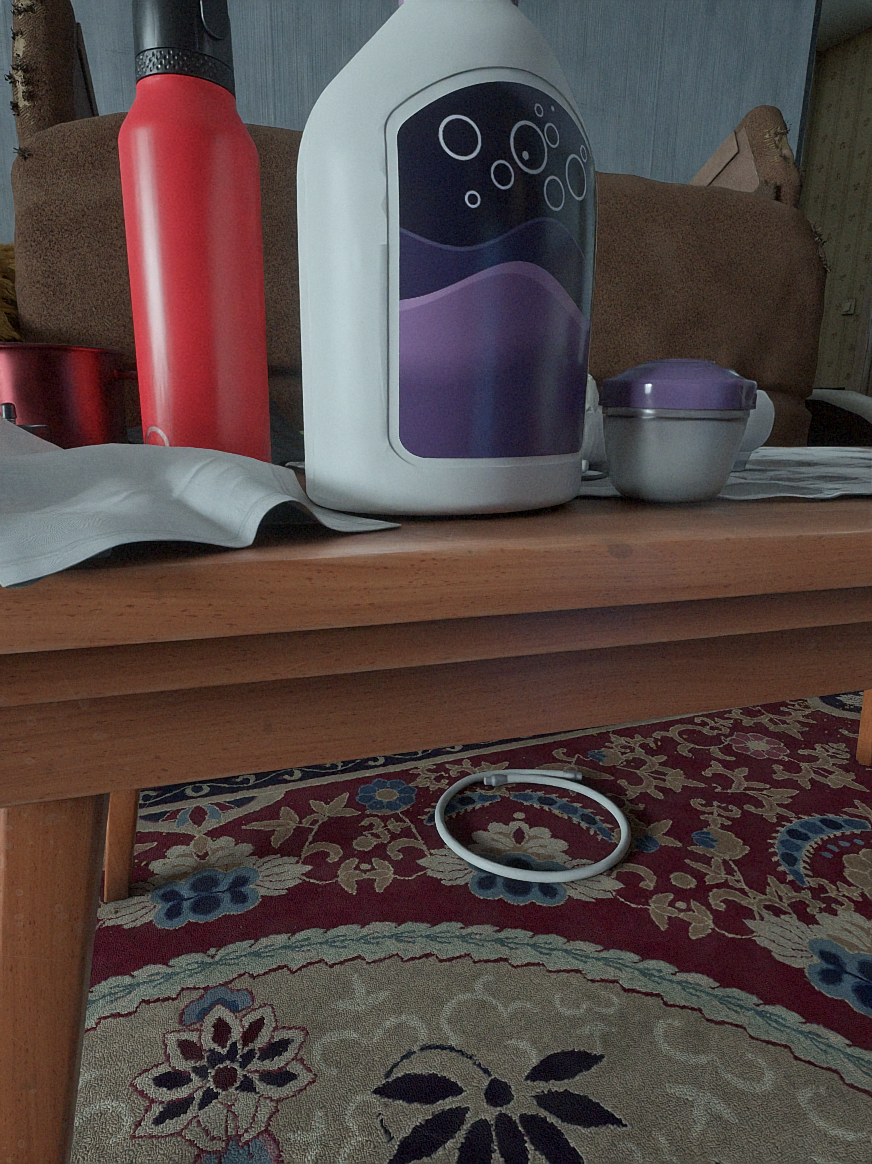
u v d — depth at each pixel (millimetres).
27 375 399
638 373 350
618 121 1900
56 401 407
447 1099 570
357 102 271
